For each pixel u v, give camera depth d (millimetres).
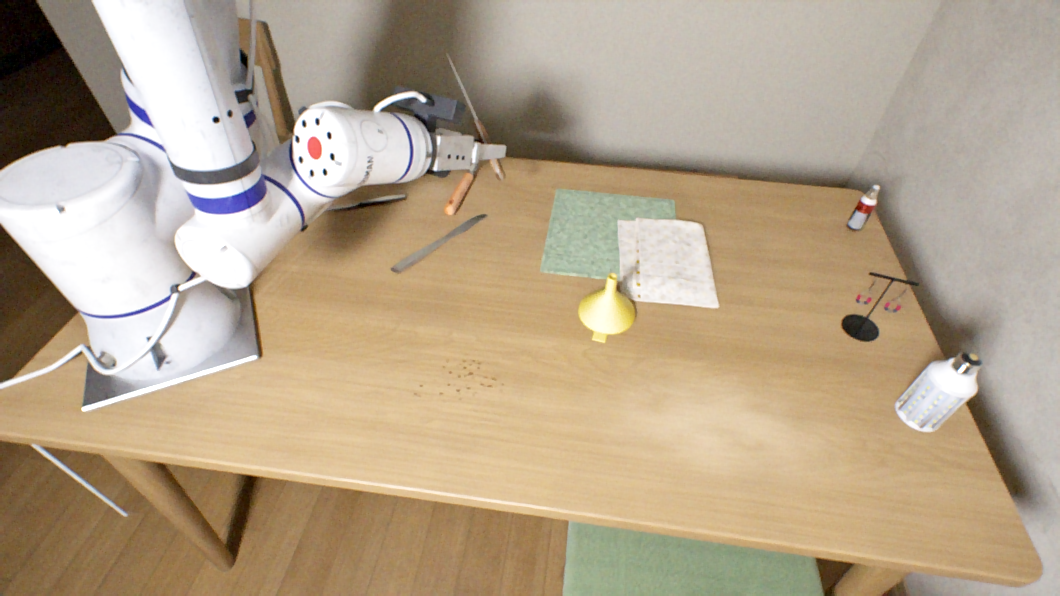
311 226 1068
